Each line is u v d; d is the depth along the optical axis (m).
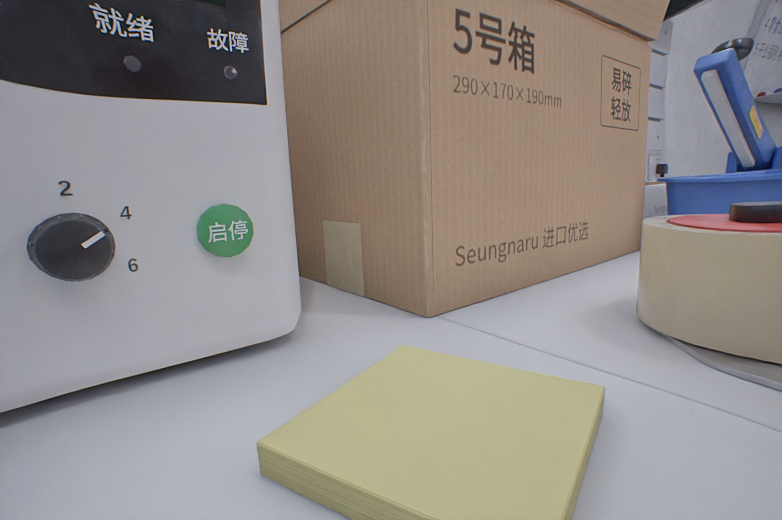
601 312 0.237
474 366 0.153
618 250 0.378
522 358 0.182
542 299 0.266
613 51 0.333
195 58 0.159
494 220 0.262
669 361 0.172
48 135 0.136
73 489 0.113
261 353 0.198
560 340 0.200
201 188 0.167
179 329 0.169
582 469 0.102
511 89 0.257
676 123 1.269
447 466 0.101
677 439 0.122
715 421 0.130
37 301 0.140
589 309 0.243
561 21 0.283
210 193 0.170
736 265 0.162
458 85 0.229
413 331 0.219
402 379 0.145
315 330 0.226
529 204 0.283
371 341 0.207
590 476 0.109
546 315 0.236
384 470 0.100
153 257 0.160
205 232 0.167
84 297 0.147
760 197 0.346
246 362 0.189
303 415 0.125
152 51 0.150
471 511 0.086
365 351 0.196
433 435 0.113
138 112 0.150
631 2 0.331
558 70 0.287
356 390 0.139
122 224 0.152
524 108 0.267
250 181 0.179
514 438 0.110
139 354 0.160
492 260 0.266
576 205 0.322
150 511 0.102
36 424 0.145
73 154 0.140
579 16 0.297
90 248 0.137
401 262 0.247
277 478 0.110
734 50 0.624
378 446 0.109
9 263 0.135
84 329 0.148
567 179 0.309
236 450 0.126
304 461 0.104
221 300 0.178
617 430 0.128
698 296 0.174
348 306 0.266
